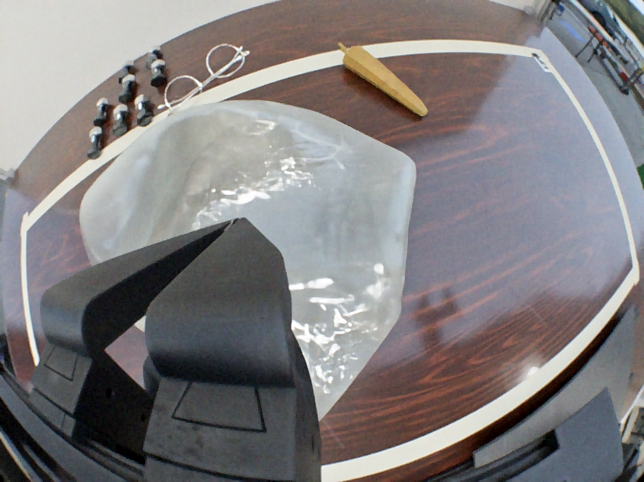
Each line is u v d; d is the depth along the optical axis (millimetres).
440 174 260
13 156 289
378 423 214
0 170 269
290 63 300
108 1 180
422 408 214
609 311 209
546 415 171
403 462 200
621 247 226
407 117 276
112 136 298
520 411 200
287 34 315
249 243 59
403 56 297
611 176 251
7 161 279
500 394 209
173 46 332
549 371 206
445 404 213
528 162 260
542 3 278
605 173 253
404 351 228
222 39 323
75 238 269
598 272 224
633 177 248
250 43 315
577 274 228
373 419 215
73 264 261
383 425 213
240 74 301
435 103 279
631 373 157
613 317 205
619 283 215
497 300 231
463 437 201
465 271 239
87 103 327
